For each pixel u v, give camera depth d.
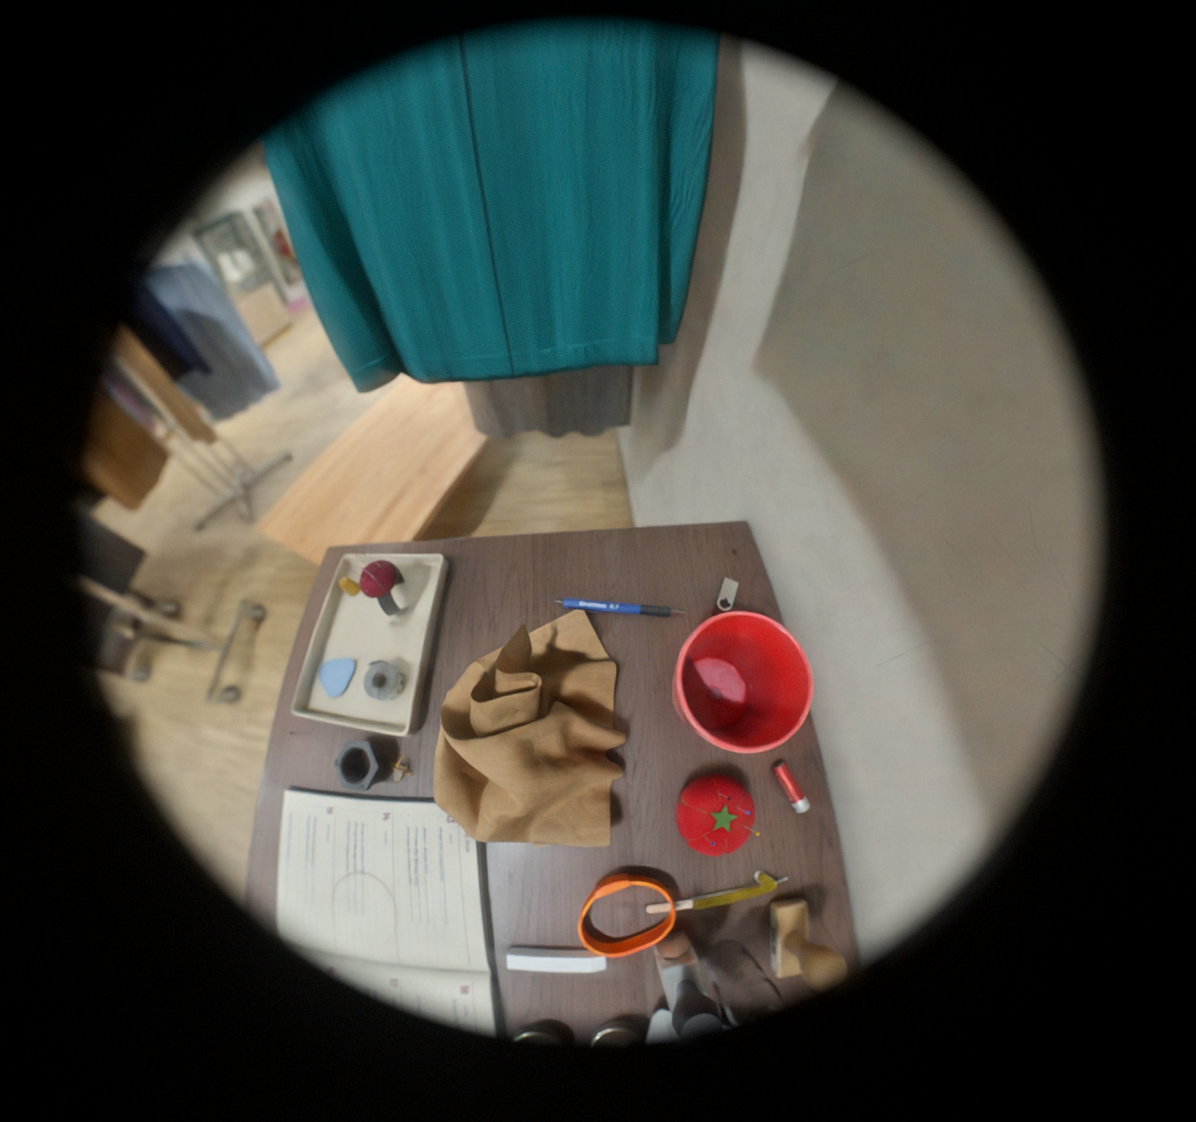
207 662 0.944
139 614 0.572
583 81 0.155
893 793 0.164
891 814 0.160
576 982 0.149
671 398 0.720
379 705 0.280
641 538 0.398
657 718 0.281
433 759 0.256
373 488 1.047
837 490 0.246
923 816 0.134
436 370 0.370
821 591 0.273
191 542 1.320
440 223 0.241
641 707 0.287
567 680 0.270
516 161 0.206
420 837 0.207
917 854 0.129
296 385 2.325
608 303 0.325
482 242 0.263
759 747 0.185
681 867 0.204
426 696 0.291
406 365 0.369
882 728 0.187
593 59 0.140
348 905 0.163
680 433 0.682
